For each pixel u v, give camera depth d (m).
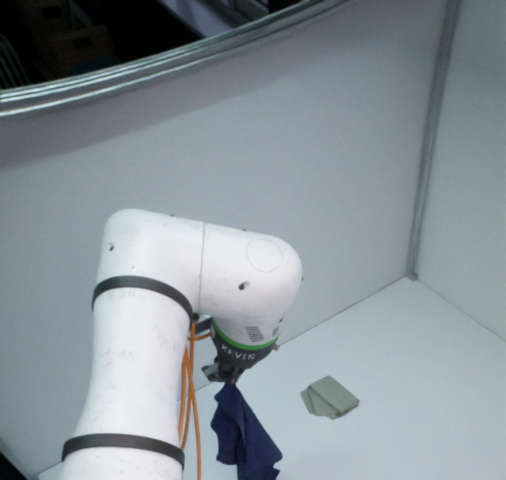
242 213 1.175
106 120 0.905
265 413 1.400
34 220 0.935
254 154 1.101
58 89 0.832
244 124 1.048
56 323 1.082
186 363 0.645
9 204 0.900
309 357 1.514
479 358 1.478
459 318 1.576
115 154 0.943
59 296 1.048
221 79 0.972
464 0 1.165
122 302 0.536
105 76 0.857
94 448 0.477
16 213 0.914
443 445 1.312
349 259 1.488
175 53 0.902
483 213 1.352
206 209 1.115
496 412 1.365
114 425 0.488
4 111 0.818
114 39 3.360
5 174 0.873
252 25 0.950
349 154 1.250
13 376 1.104
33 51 3.449
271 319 0.644
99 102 0.885
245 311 0.620
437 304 1.617
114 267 0.552
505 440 1.312
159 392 0.526
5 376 1.094
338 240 1.412
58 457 1.323
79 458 0.477
